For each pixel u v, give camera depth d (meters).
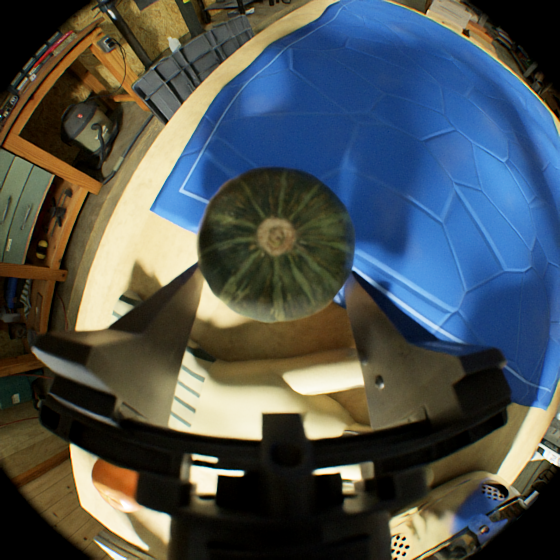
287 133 0.146
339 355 0.116
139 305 0.073
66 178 0.839
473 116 0.134
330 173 0.141
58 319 1.126
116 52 0.575
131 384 0.054
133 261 0.152
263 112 0.149
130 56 0.984
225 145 0.149
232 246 0.082
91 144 0.999
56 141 0.923
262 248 0.082
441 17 0.479
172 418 0.121
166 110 0.632
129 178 1.123
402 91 0.139
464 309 0.126
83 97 0.900
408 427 0.054
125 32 0.631
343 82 0.145
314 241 0.082
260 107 0.149
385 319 0.080
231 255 0.082
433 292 0.129
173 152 0.155
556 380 0.104
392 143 0.138
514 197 0.126
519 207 0.125
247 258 0.082
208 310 0.144
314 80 0.148
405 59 0.144
